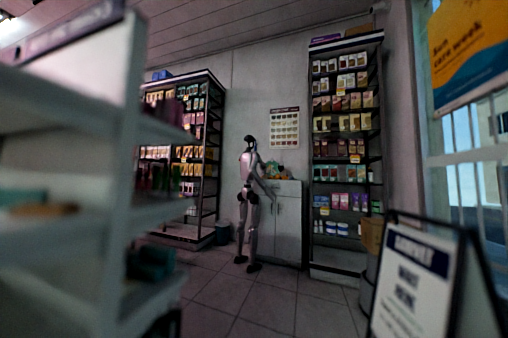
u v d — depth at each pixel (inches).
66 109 13.73
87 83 21.31
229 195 97.52
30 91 11.93
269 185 72.11
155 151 98.08
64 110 13.62
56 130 22.75
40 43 27.71
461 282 21.80
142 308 19.85
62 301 18.41
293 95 90.62
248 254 77.85
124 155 17.75
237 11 84.34
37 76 12.03
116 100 18.87
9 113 17.31
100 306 15.67
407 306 28.16
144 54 19.96
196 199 104.56
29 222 12.32
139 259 27.46
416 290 27.25
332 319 42.88
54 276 19.41
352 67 66.33
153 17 89.37
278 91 93.84
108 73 19.96
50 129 23.35
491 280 21.45
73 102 13.95
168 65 126.05
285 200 69.13
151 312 21.37
